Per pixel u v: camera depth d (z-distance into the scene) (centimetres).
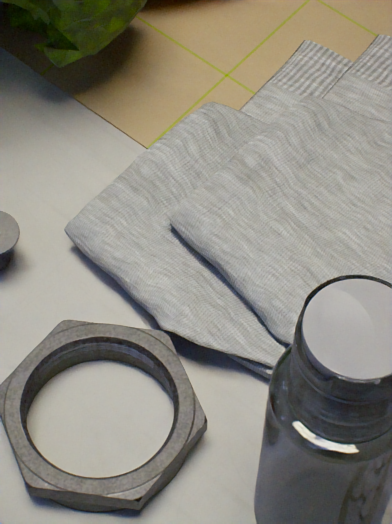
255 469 37.2
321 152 41.4
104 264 39.3
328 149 41.5
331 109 42.1
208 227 38.9
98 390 38.4
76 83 44.3
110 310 39.8
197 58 45.0
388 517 36.5
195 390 38.5
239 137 42.4
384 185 41.1
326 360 27.9
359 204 40.5
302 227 39.8
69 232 40.1
